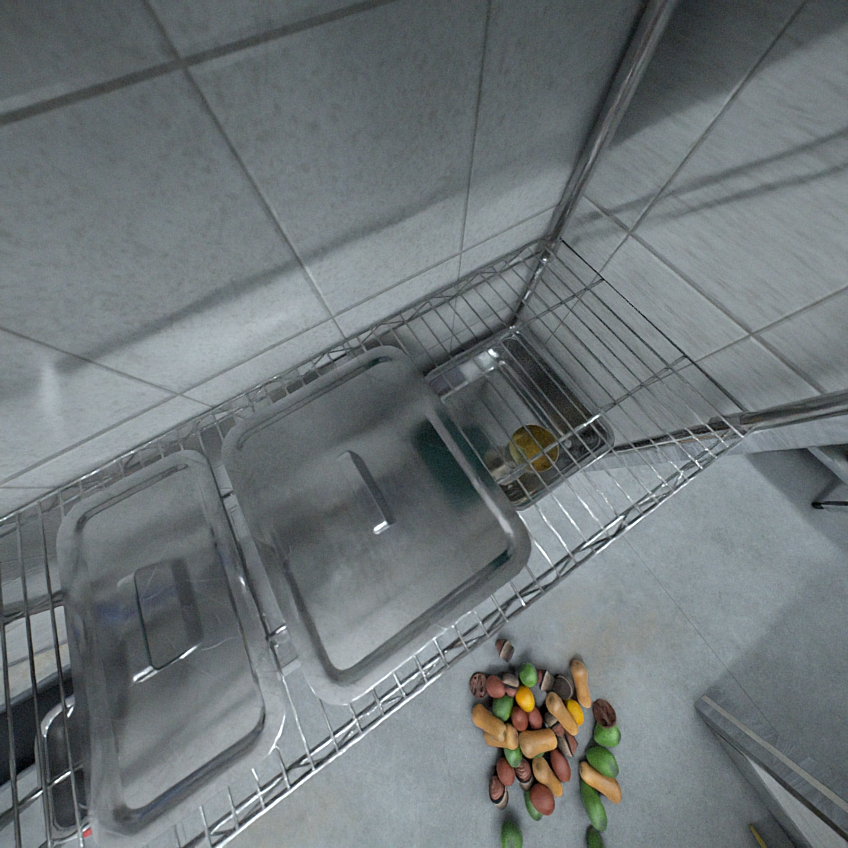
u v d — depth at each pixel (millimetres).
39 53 110
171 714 236
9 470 258
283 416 322
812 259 238
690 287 326
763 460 1217
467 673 996
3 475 259
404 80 178
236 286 230
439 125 211
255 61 140
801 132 211
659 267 343
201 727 232
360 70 163
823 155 208
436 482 294
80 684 241
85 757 225
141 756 227
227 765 221
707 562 1093
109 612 261
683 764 905
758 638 1009
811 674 972
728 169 253
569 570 267
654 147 289
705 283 311
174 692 240
